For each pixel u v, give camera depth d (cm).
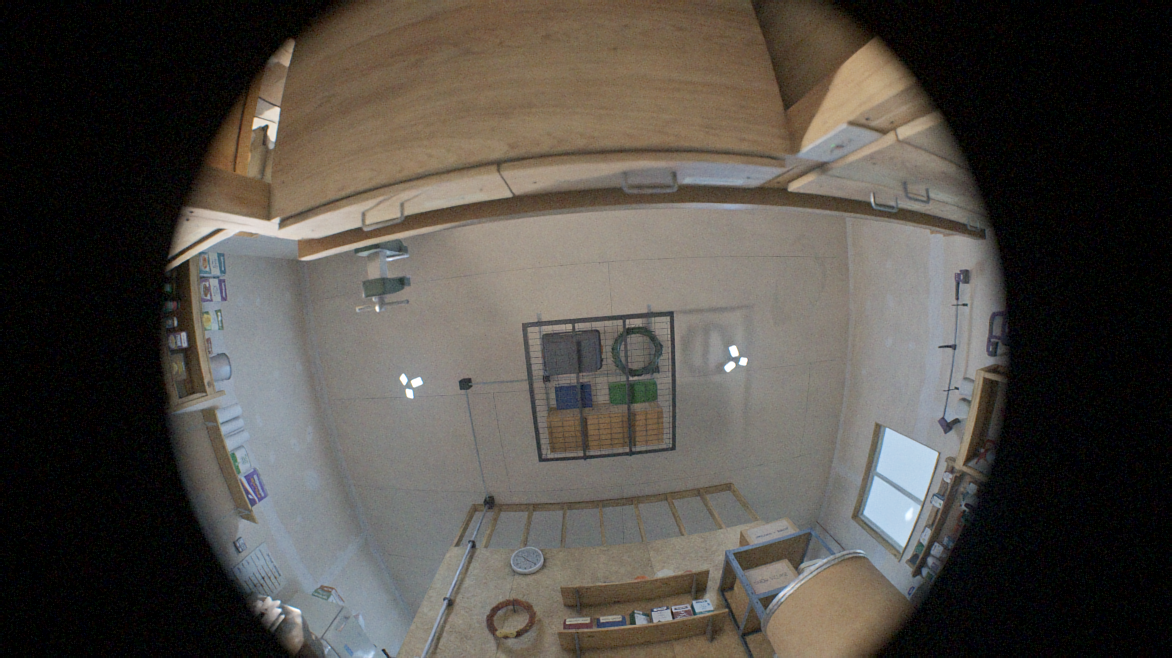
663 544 249.2
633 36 39.5
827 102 31.3
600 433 250.8
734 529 251.7
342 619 182.5
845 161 39.1
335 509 292.9
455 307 294.6
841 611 64.2
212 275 145.2
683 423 316.0
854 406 295.2
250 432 198.2
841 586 72.2
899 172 37.4
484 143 42.7
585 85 41.2
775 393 312.3
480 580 216.9
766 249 287.4
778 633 78.4
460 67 40.1
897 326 228.9
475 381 306.8
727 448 321.9
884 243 231.7
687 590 190.7
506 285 291.9
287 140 40.7
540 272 290.3
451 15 37.8
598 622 160.2
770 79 40.5
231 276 185.3
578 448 252.9
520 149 43.0
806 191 56.3
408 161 42.8
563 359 240.7
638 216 282.4
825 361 307.3
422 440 317.4
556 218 282.2
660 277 291.9
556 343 238.3
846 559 81.9
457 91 40.9
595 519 334.6
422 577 354.0
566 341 239.1
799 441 322.9
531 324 235.0
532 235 284.5
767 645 132.5
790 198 61.4
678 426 316.5
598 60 40.4
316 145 41.4
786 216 281.5
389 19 37.1
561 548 256.2
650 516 334.9
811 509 341.3
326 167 42.3
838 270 290.4
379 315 294.8
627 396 242.2
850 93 26.6
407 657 136.3
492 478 324.9
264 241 186.1
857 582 70.2
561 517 333.8
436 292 292.0
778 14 39.5
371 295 73.6
